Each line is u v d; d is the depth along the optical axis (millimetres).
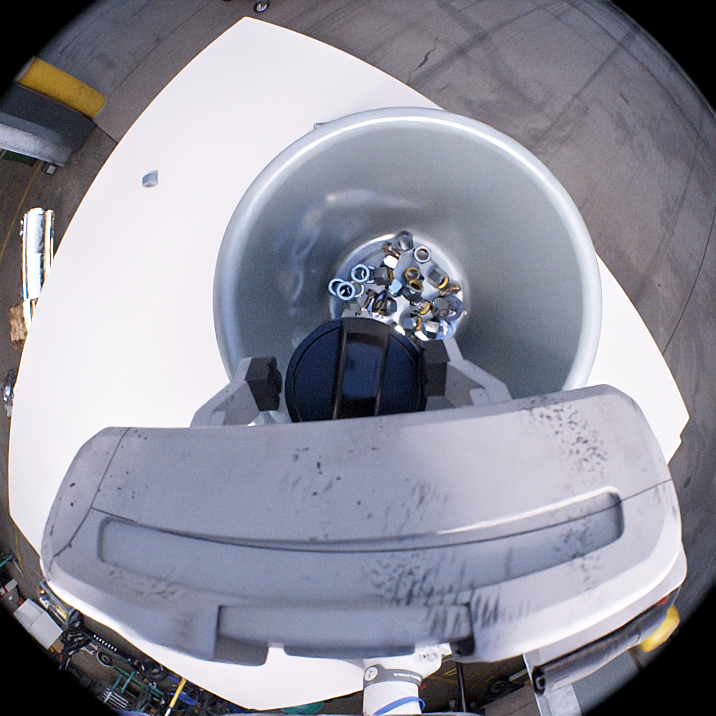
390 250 458
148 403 534
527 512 67
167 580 61
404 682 415
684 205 1060
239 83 446
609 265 1174
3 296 1430
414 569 63
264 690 677
